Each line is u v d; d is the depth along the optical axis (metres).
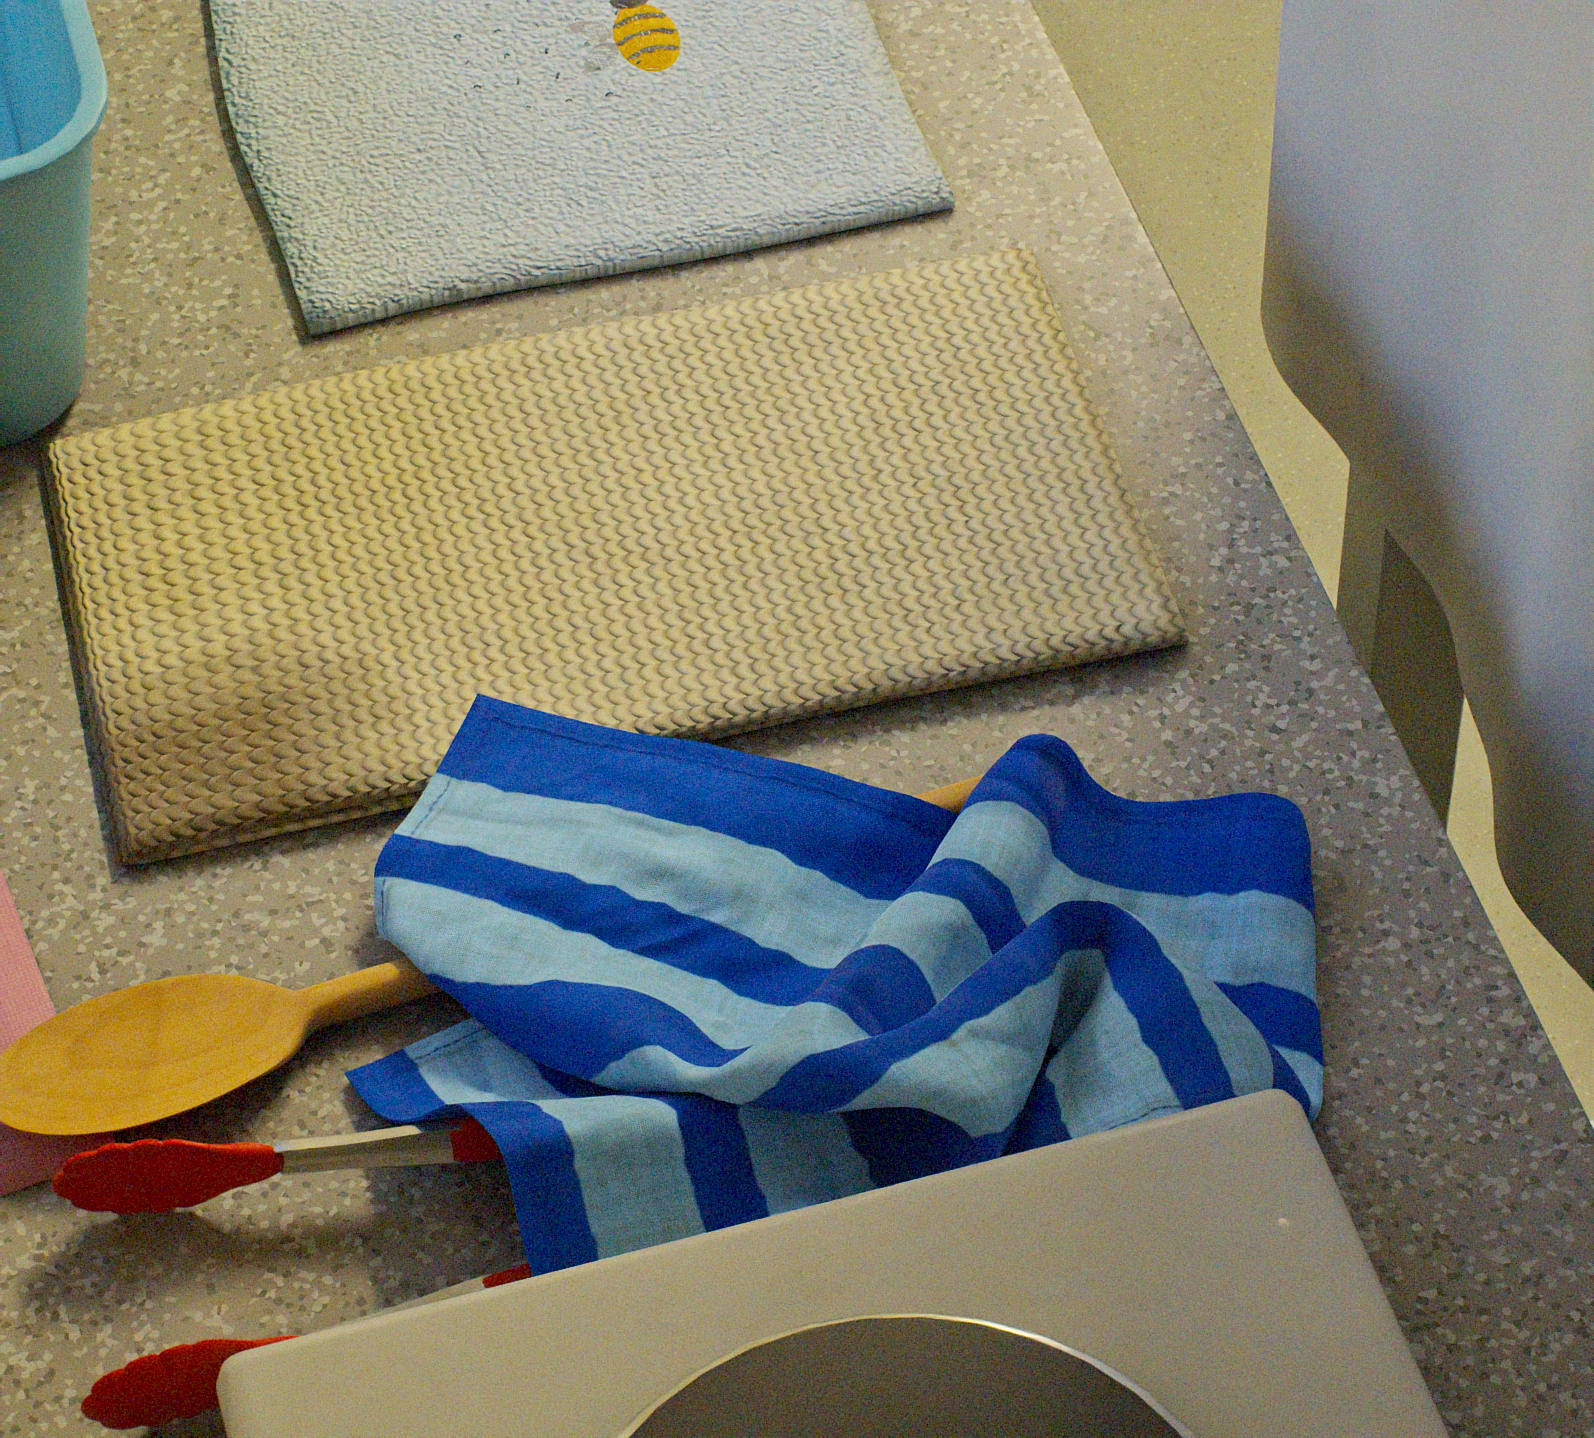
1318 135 1.417
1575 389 1.214
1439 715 1.649
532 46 1.399
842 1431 0.977
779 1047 1.068
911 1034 1.057
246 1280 1.109
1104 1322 1.005
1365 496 1.577
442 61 1.395
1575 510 1.235
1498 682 1.371
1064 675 1.229
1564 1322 1.089
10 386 1.270
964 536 1.252
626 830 1.179
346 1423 0.994
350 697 1.220
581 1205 1.079
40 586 1.262
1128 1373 0.996
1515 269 1.279
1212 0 2.787
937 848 1.183
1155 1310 1.007
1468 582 1.397
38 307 1.247
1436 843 1.187
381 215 1.350
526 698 1.218
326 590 1.246
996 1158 1.050
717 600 1.240
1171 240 2.649
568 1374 1.001
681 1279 1.016
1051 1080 1.084
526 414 1.289
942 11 1.410
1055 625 1.230
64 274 1.246
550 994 1.132
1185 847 1.181
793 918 1.166
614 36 1.400
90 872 1.195
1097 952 1.104
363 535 1.259
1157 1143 1.036
